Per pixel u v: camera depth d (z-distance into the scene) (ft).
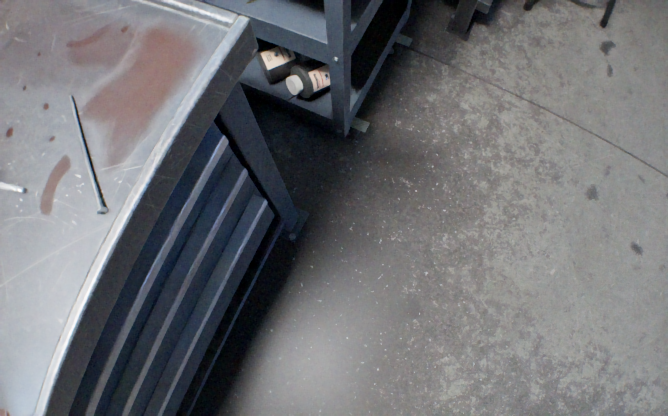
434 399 3.891
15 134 1.406
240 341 4.023
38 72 1.466
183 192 1.713
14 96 1.446
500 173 4.379
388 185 4.356
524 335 4.013
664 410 3.767
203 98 1.412
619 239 4.213
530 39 4.749
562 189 4.338
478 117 4.519
